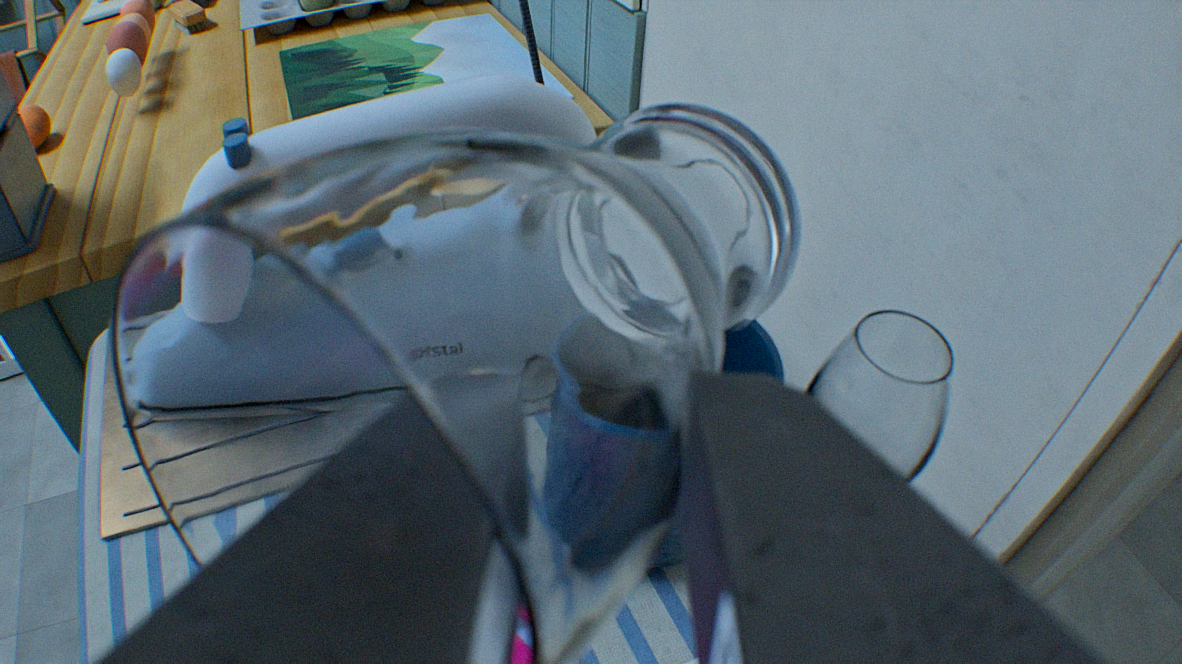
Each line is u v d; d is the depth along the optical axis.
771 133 0.416
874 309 0.374
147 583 0.284
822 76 0.359
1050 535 0.315
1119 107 0.208
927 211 0.319
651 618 0.291
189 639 0.053
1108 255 0.231
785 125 0.401
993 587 0.057
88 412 0.354
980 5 0.252
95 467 0.327
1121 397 0.238
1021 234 0.270
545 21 0.684
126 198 0.509
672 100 0.511
